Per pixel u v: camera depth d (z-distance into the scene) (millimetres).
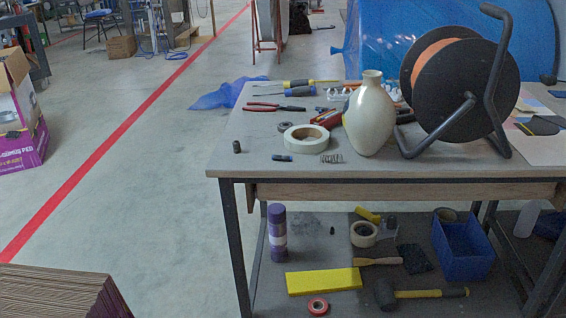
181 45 4977
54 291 650
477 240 1270
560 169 746
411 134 917
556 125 920
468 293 1134
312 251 1377
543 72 2042
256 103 1118
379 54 2099
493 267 1242
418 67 817
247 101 1156
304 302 1176
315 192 930
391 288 1143
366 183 829
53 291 650
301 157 843
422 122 785
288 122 977
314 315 1125
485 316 1071
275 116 1047
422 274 1245
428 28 2043
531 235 1362
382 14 2077
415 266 1271
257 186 934
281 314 1140
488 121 770
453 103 757
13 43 3832
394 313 1116
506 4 2032
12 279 672
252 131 970
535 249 1295
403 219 1505
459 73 723
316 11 7049
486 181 802
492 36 2011
